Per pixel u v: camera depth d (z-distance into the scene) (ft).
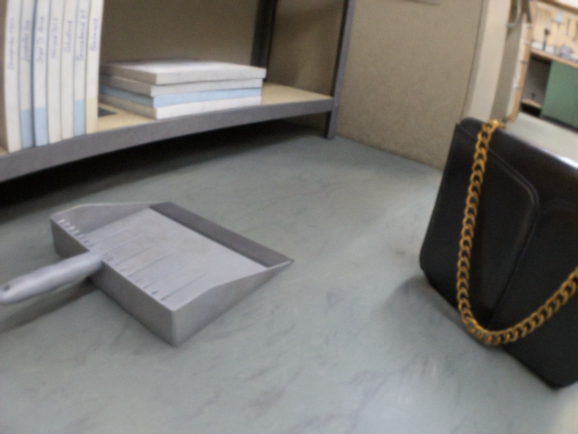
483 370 1.174
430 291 1.594
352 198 2.405
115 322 1.195
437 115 3.126
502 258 1.263
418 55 3.050
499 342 1.222
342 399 1.046
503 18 3.326
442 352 1.255
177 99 2.121
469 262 1.403
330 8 3.386
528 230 1.162
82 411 0.856
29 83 1.360
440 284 1.554
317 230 1.971
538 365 1.112
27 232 1.569
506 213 1.233
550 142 6.936
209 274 1.503
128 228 1.719
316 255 1.756
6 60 1.214
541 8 11.973
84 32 1.466
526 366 1.187
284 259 1.680
